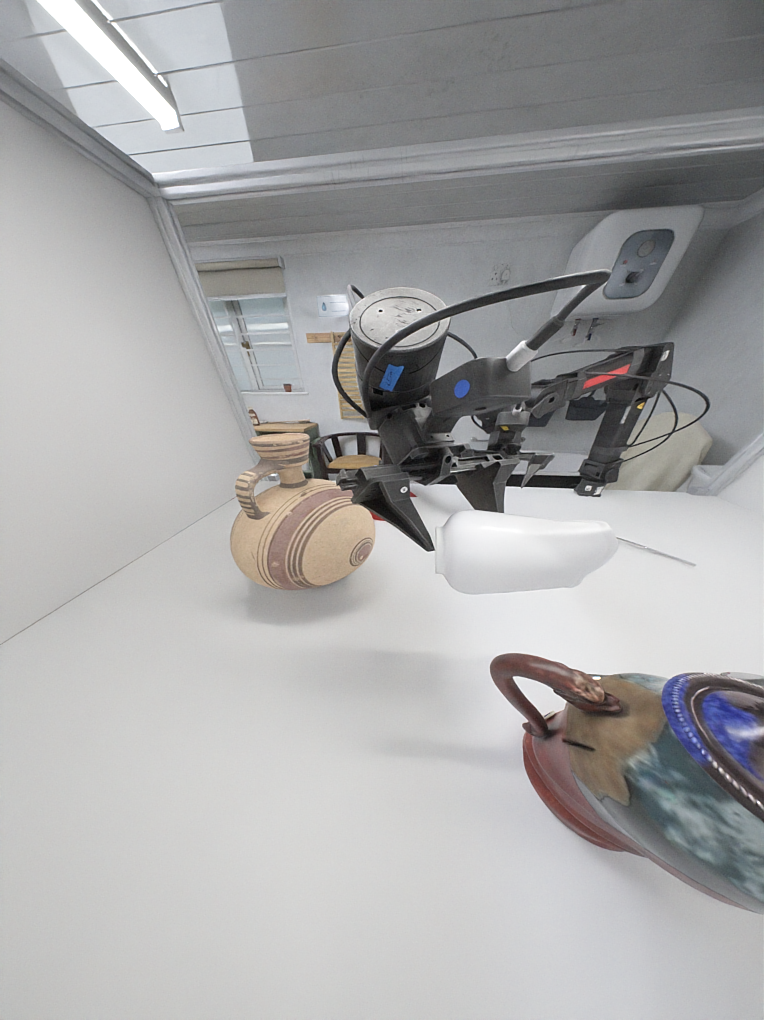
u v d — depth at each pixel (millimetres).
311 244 1567
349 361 1957
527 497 750
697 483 1054
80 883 177
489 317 1723
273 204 1260
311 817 203
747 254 1280
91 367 411
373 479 171
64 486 391
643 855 151
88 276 398
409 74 731
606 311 1437
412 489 815
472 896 171
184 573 465
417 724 257
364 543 350
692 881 115
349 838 193
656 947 155
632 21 628
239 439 771
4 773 228
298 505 307
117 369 446
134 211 451
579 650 325
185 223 1401
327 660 317
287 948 156
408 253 1561
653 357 475
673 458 1217
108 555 457
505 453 471
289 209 1297
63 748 243
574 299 107
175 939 159
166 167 1037
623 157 394
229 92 772
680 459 1200
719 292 1388
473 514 178
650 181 1139
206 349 626
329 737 248
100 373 423
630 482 1399
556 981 147
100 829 198
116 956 154
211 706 273
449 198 1231
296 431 2092
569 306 109
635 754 130
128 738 249
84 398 405
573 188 1175
